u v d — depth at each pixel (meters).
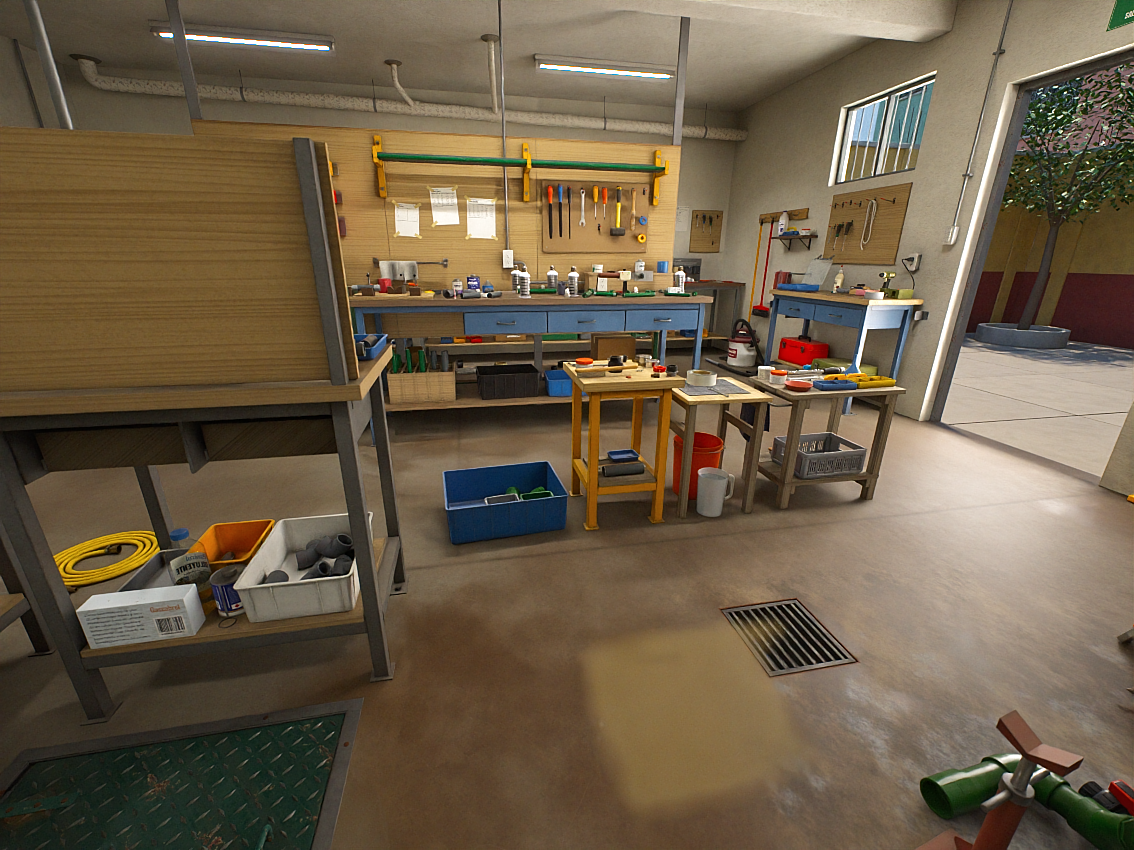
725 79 4.607
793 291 4.216
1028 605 1.681
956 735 1.220
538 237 3.467
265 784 1.096
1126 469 2.465
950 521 2.217
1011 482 2.611
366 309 2.774
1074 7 2.556
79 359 0.974
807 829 1.016
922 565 1.897
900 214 3.620
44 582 1.102
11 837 0.993
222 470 2.683
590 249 3.550
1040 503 2.388
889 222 3.716
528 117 4.994
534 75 4.543
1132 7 2.338
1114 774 1.130
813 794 1.083
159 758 1.150
